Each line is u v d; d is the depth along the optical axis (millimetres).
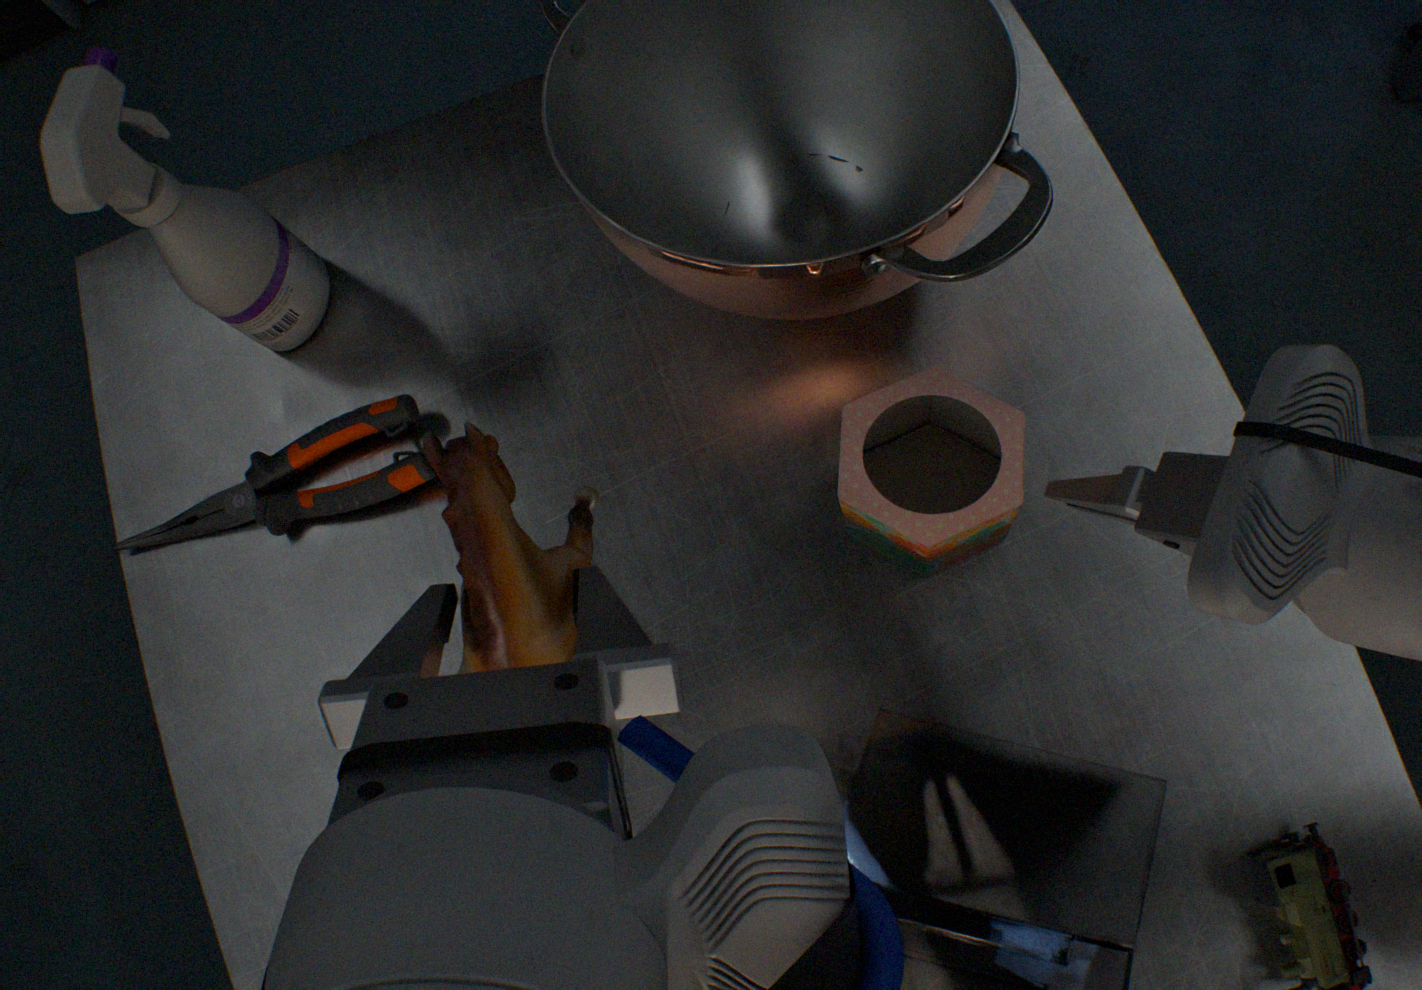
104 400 767
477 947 175
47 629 1718
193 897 1571
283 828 670
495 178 765
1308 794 594
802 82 680
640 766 651
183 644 711
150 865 1592
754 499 683
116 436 758
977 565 654
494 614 352
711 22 636
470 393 726
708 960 213
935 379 565
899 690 643
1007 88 549
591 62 596
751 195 709
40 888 1607
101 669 1686
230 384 754
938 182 659
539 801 216
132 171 562
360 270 762
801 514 676
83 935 1578
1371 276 1564
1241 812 597
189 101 1952
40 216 1939
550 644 373
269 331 715
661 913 206
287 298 706
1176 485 395
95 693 1677
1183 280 1603
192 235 620
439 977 169
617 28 598
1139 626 632
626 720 659
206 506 719
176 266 631
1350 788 591
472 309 741
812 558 669
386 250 763
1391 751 592
